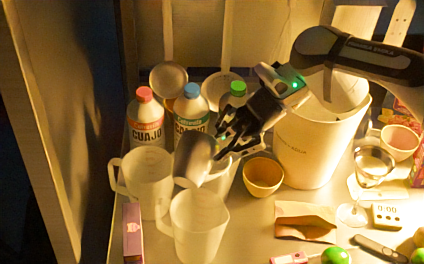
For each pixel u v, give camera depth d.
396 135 1.372
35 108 0.712
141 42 1.391
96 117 1.398
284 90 0.953
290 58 0.885
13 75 0.661
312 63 0.841
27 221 2.228
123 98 2.001
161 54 1.422
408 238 1.178
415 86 0.735
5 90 0.679
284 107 0.993
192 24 1.356
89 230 1.300
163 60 1.437
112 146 1.704
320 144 1.134
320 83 0.875
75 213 1.134
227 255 1.127
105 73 1.552
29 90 0.684
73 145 1.112
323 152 1.158
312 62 0.840
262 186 1.270
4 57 0.641
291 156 1.195
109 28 1.631
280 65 1.013
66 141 1.047
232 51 1.424
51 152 0.797
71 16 1.090
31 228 2.197
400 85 0.749
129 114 1.211
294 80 0.966
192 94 1.198
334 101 0.906
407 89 0.745
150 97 1.191
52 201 0.852
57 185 0.835
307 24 1.369
